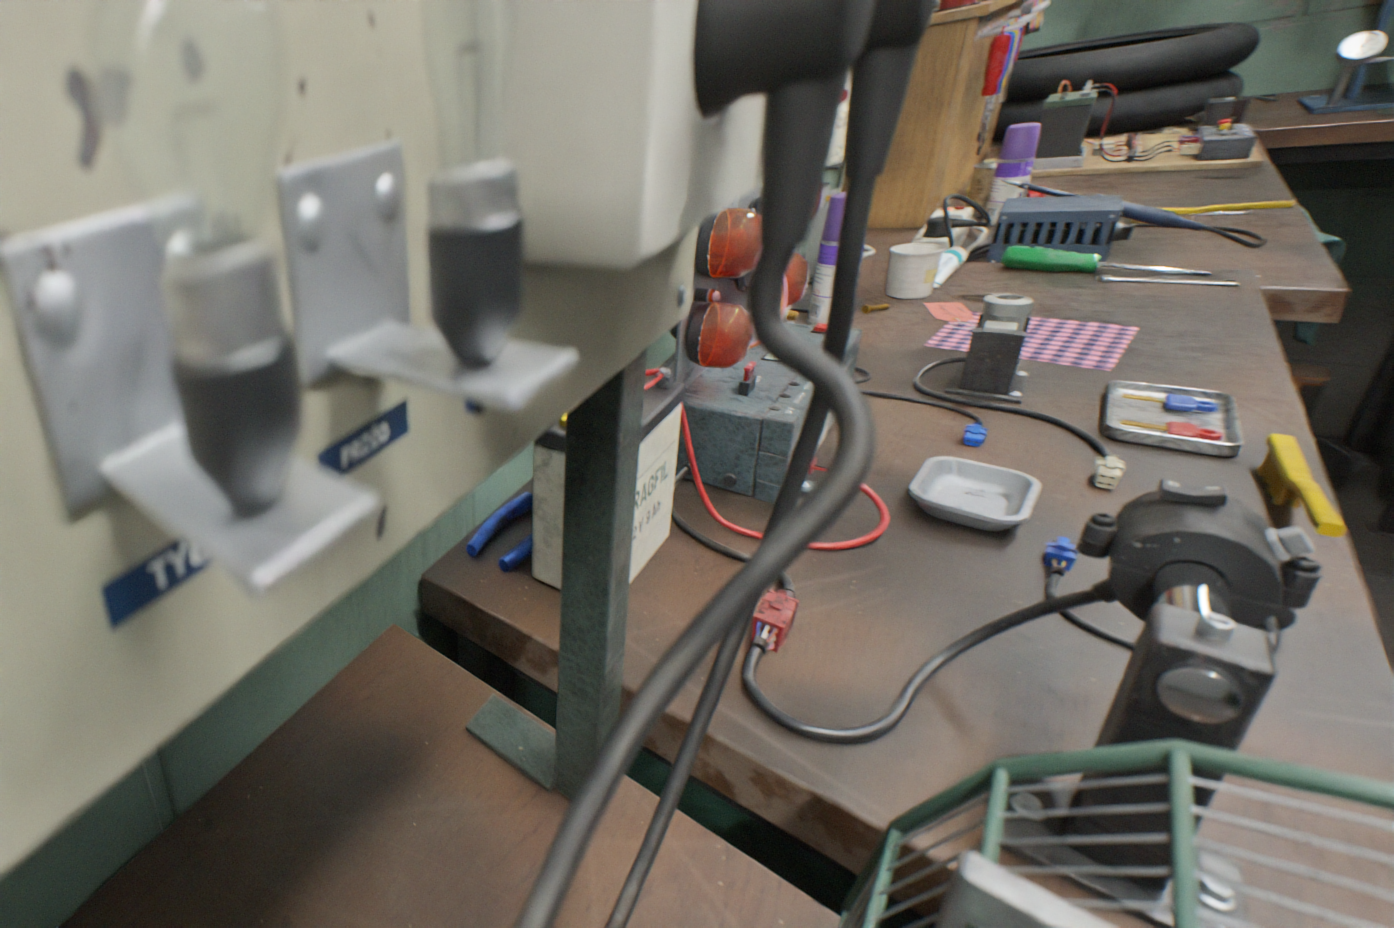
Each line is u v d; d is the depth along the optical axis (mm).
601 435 324
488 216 109
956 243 1171
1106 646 422
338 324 146
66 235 102
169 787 462
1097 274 916
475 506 668
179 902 412
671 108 142
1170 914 296
